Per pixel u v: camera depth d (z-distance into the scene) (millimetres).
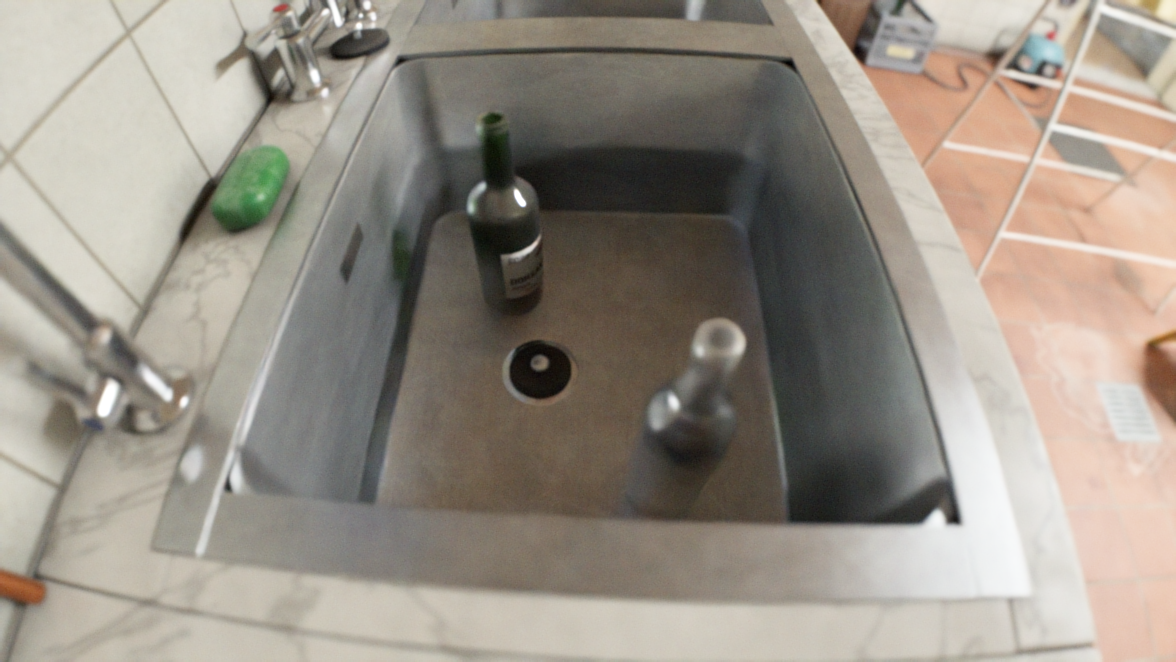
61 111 280
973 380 299
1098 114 1947
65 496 306
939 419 287
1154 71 2072
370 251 516
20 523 277
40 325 289
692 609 253
